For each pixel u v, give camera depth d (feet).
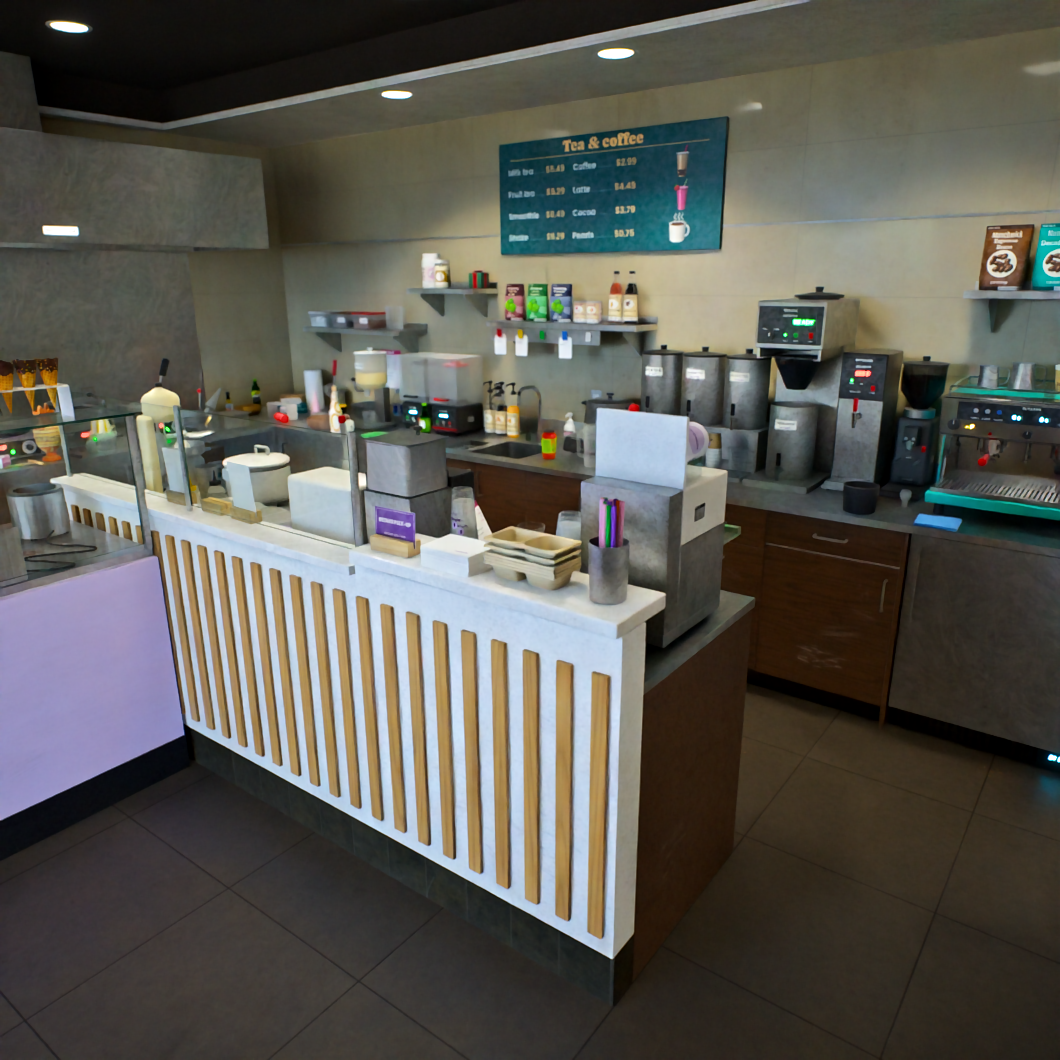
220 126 16.589
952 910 8.113
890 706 11.400
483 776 7.299
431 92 13.670
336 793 8.722
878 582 10.880
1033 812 9.577
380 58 12.921
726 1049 6.675
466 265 16.742
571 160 14.664
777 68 12.245
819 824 9.395
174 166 14.624
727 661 7.814
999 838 9.141
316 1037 6.807
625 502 6.786
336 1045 6.735
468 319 17.053
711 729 7.790
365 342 19.055
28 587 8.743
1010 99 10.723
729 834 8.773
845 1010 7.021
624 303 14.372
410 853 8.312
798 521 11.336
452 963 7.531
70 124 15.838
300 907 8.214
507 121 15.342
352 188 18.119
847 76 11.789
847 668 11.428
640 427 6.792
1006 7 9.505
